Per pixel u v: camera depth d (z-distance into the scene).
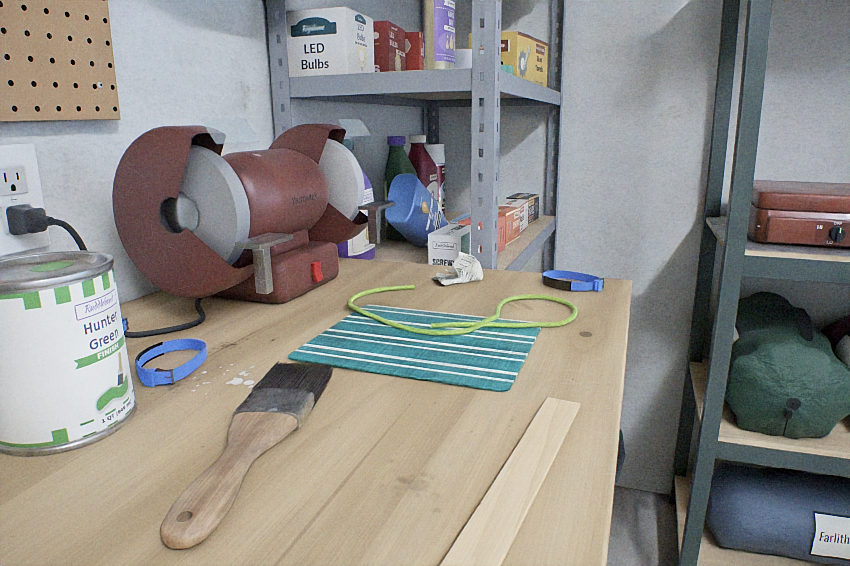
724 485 1.354
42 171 0.612
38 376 0.367
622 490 1.771
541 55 1.413
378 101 1.365
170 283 0.633
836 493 1.285
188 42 0.798
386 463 0.374
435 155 1.525
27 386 0.366
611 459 0.374
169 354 0.557
